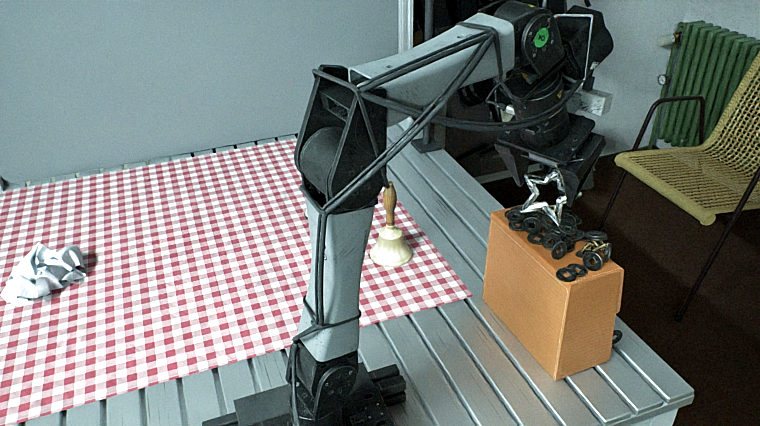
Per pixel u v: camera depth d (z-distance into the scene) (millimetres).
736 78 2683
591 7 2803
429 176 1461
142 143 1544
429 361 976
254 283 1148
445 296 1102
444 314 1068
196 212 1358
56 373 978
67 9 1343
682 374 2033
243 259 1211
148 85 1479
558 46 688
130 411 913
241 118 1600
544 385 930
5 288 1115
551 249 903
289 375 784
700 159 2400
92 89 1441
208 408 912
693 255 2553
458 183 1430
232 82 1545
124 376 968
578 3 2768
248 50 1519
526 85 724
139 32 1414
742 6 2721
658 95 3216
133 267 1200
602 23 731
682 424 1873
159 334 1044
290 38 1540
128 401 928
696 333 2185
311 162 620
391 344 1017
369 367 969
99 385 955
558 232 929
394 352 1010
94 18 1369
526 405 900
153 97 1497
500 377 945
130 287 1149
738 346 2129
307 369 730
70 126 1465
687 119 2973
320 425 762
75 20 1358
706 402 1938
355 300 694
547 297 898
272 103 1609
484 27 638
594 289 865
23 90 1393
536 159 806
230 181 1467
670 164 2334
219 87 1540
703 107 2425
